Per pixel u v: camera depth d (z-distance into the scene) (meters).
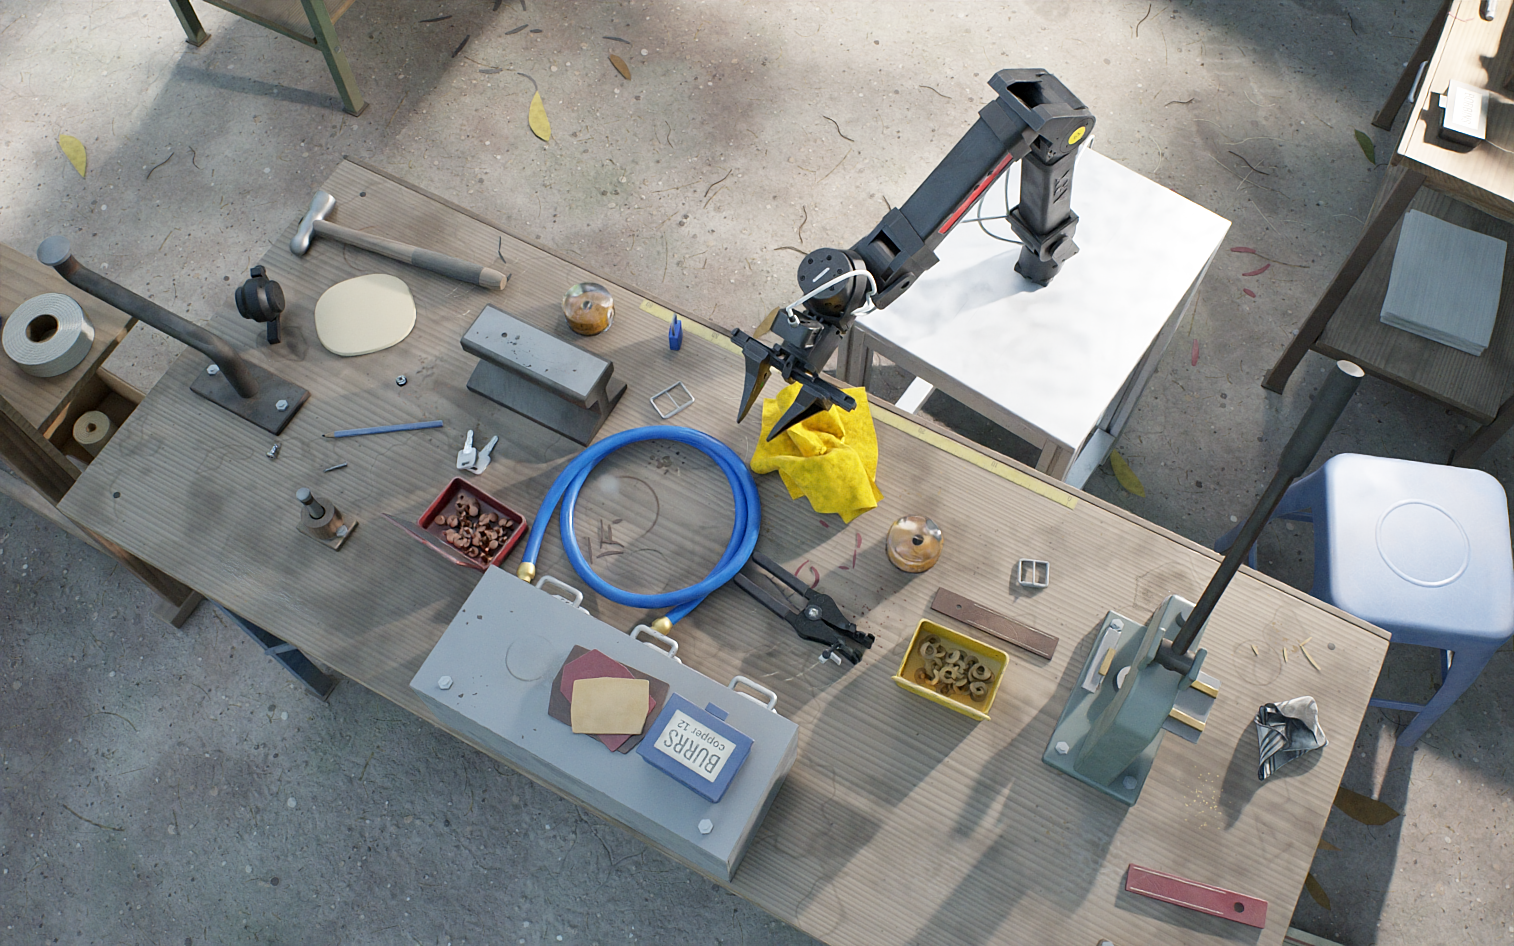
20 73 2.995
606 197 2.822
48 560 2.467
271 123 2.915
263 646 2.105
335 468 1.628
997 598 1.550
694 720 1.318
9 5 3.092
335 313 1.717
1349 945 2.155
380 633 1.536
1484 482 2.019
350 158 1.838
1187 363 2.635
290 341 1.709
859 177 2.840
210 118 2.924
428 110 2.927
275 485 1.620
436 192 2.829
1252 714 1.488
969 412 2.590
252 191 2.834
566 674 1.366
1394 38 3.006
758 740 1.340
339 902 2.198
